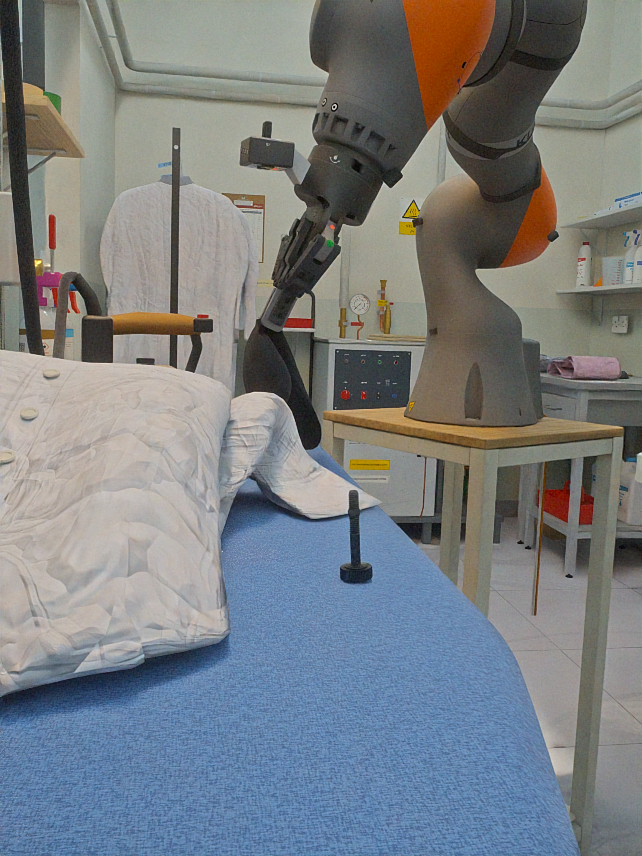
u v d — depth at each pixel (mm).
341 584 411
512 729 267
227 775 233
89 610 290
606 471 1417
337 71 723
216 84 4022
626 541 3966
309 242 721
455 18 693
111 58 3458
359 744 254
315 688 292
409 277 4297
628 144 4125
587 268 4284
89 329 1171
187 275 3124
